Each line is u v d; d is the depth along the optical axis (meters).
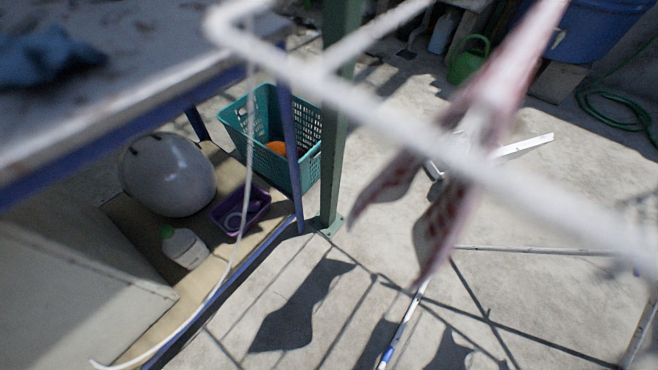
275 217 0.864
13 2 0.391
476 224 1.113
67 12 0.382
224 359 0.794
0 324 0.362
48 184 0.270
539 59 1.961
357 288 0.935
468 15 1.570
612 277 1.008
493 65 0.175
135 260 0.639
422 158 0.342
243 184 0.862
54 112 0.260
